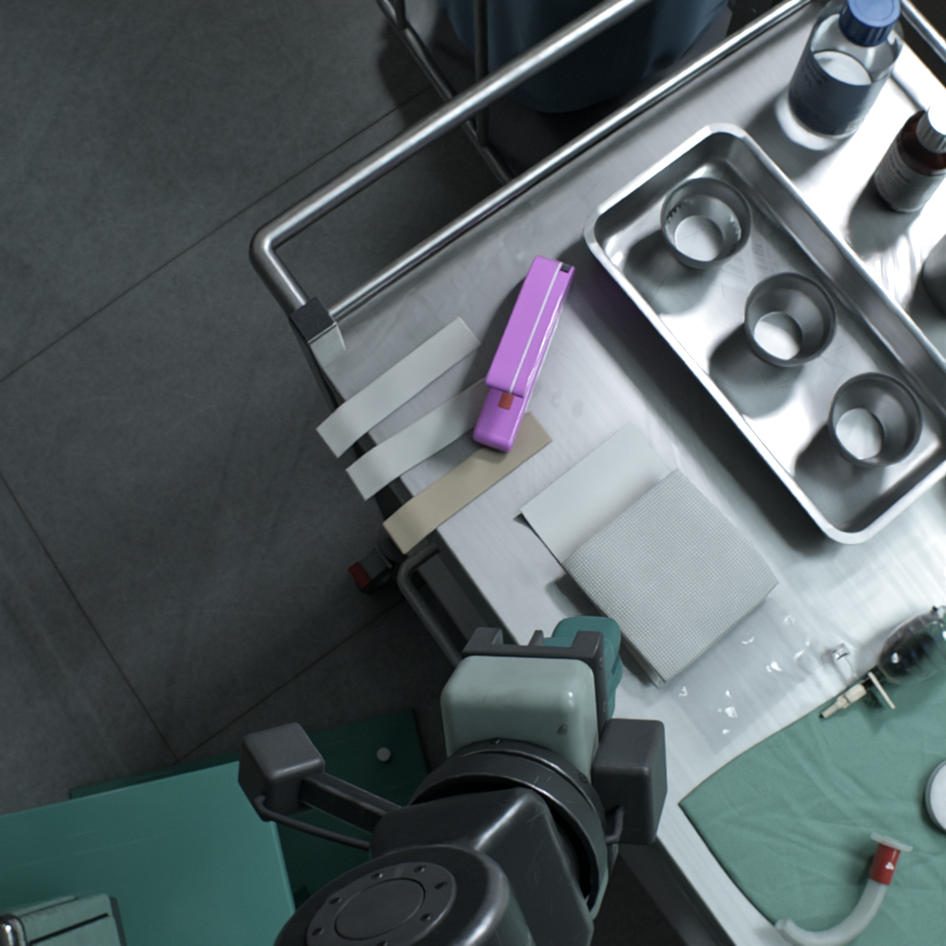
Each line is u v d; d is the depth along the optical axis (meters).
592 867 0.402
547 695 0.421
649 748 0.440
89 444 1.792
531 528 0.838
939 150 0.802
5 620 1.739
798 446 0.844
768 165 0.853
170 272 1.846
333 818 1.658
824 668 0.813
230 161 1.882
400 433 0.853
